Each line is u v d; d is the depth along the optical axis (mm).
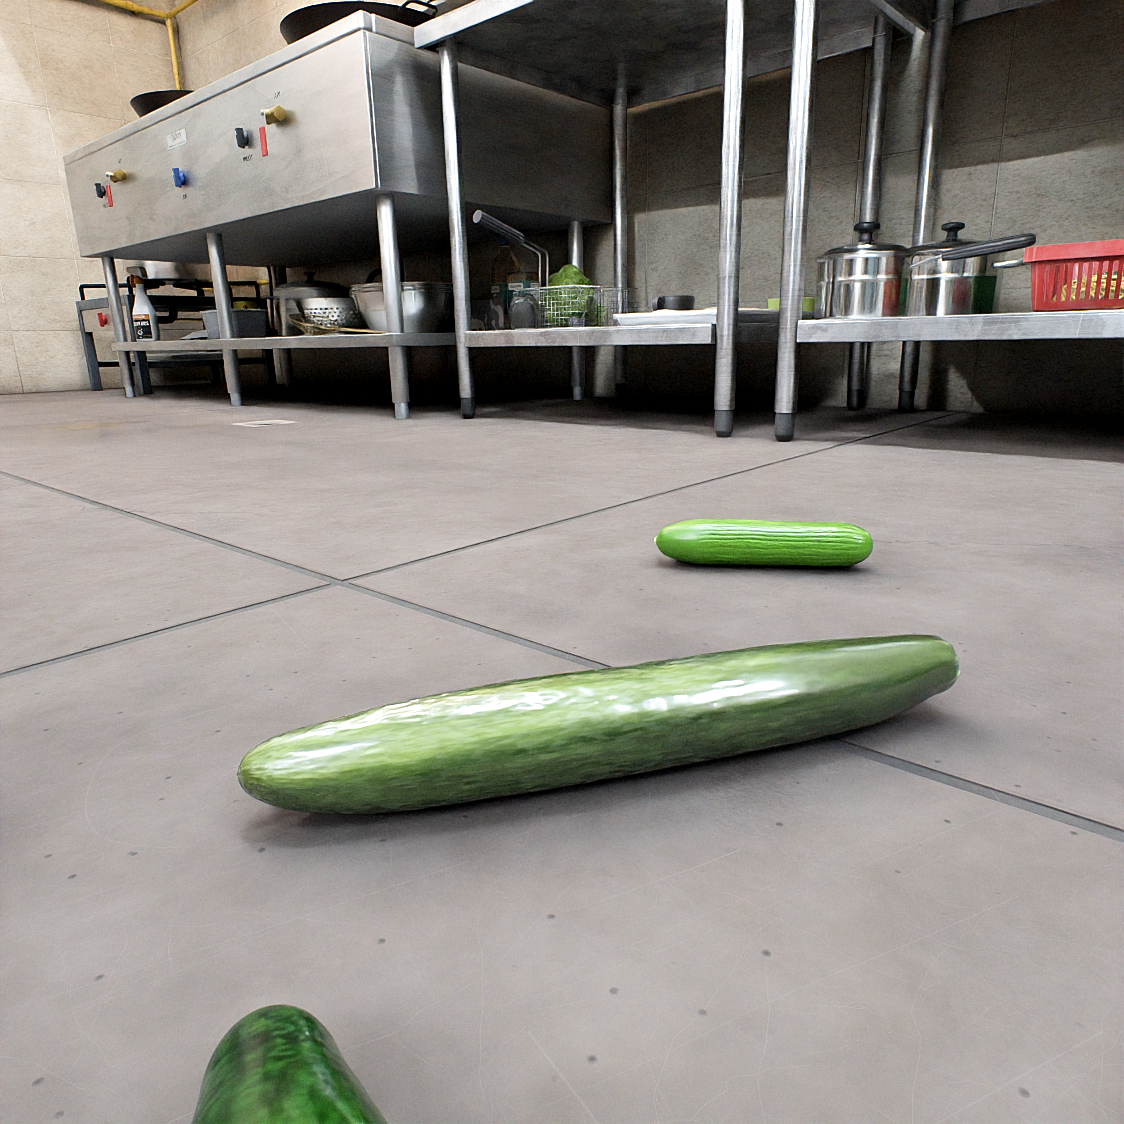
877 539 706
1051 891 261
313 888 270
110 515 879
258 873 278
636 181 2203
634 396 2369
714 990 224
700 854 283
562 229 2393
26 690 432
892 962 233
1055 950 236
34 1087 199
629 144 2192
